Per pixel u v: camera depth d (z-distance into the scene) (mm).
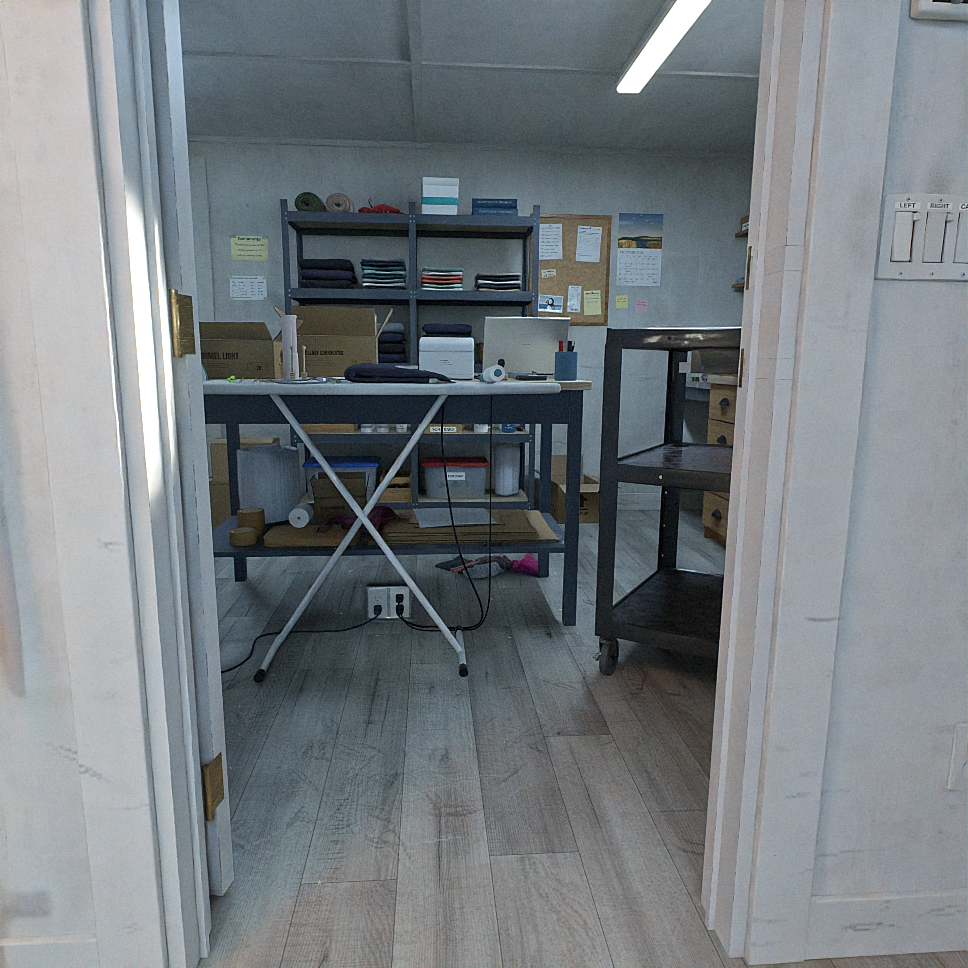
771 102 982
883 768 1120
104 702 985
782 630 1044
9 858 1035
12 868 1038
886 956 1166
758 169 1038
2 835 1028
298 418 2409
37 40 834
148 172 938
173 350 1062
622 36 2794
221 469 3976
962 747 1117
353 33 2785
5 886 1042
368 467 4497
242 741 1808
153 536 970
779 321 979
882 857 1150
